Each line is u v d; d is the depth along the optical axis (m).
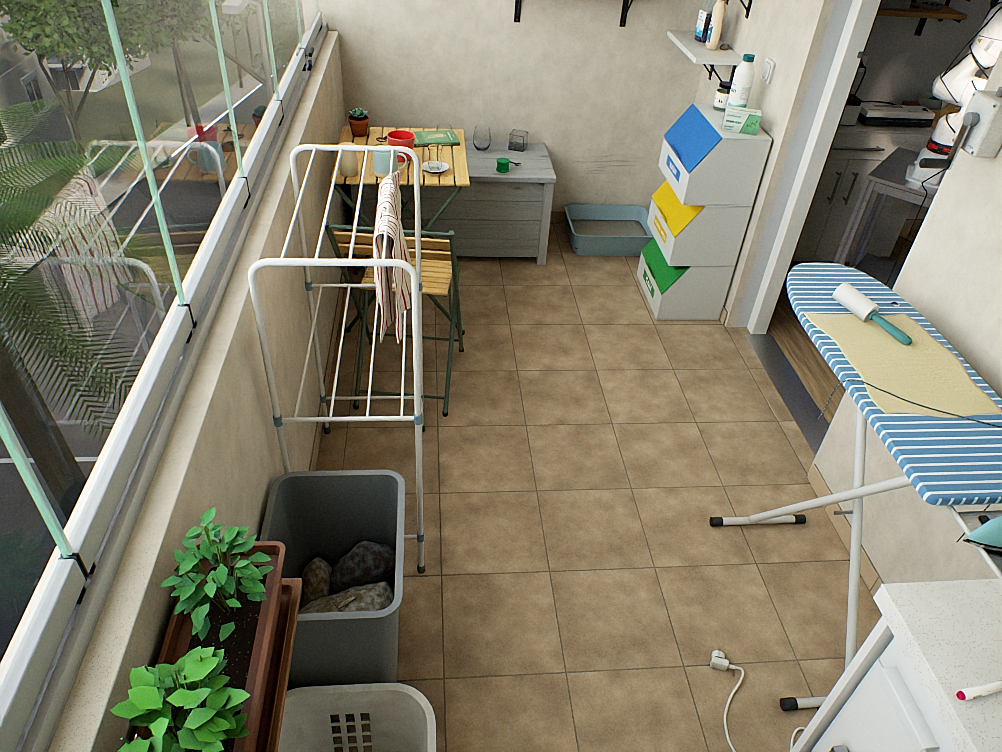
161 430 1.211
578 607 2.131
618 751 1.813
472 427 2.706
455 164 2.842
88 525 0.986
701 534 2.371
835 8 2.487
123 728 0.933
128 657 0.952
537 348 3.114
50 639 0.878
